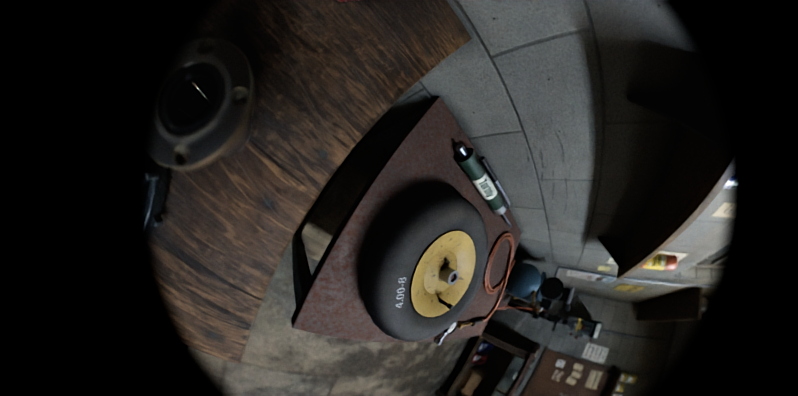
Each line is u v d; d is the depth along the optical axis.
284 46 0.080
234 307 0.061
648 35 0.090
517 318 2.143
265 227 0.088
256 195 0.084
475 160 0.457
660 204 0.233
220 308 0.052
